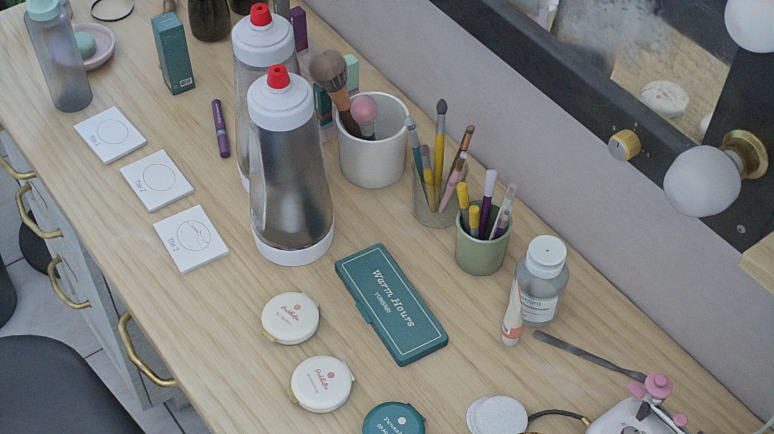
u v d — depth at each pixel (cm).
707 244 98.7
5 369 117.4
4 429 112.5
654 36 86.2
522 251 119.2
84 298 181.7
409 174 127.5
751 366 102.0
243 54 106.8
